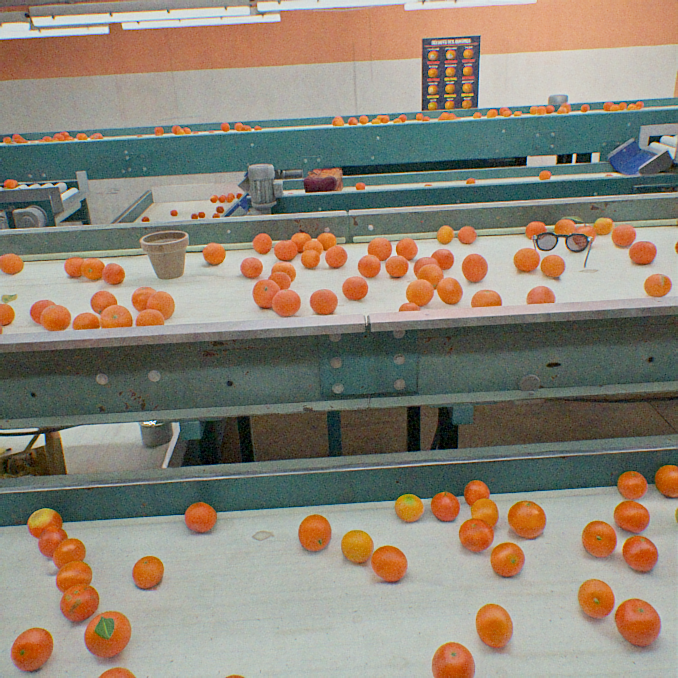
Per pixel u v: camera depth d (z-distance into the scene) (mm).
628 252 1673
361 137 4032
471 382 1326
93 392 1311
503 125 4028
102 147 4012
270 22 5971
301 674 957
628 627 953
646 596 1050
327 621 1042
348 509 1289
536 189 3663
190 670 974
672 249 1677
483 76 6200
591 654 959
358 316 1256
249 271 1607
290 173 4905
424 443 3213
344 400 1331
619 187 3672
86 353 1278
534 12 6000
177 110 6240
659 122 4047
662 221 1865
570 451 1286
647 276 1505
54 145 4000
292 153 4057
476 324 1235
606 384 1336
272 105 6247
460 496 1305
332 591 1098
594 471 1296
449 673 893
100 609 1092
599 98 6305
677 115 4034
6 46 5987
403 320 1228
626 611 965
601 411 3402
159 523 1284
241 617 1060
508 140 4064
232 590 1114
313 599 1085
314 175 3809
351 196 3650
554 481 1302
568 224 1795
